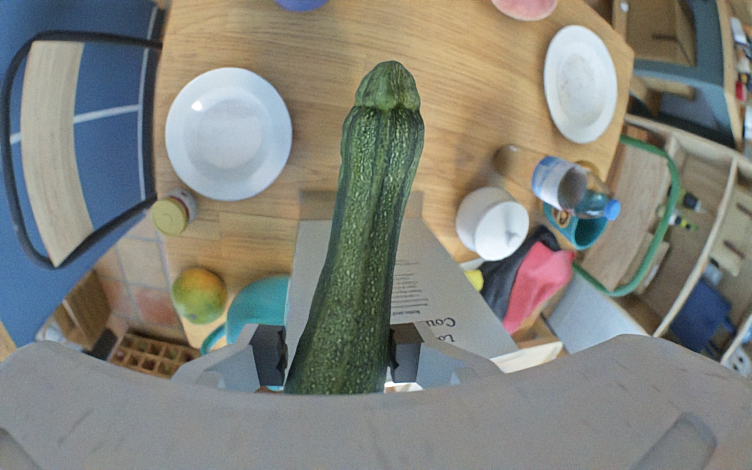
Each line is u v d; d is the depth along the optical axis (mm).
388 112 88
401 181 96
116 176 642
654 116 944
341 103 269
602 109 301
